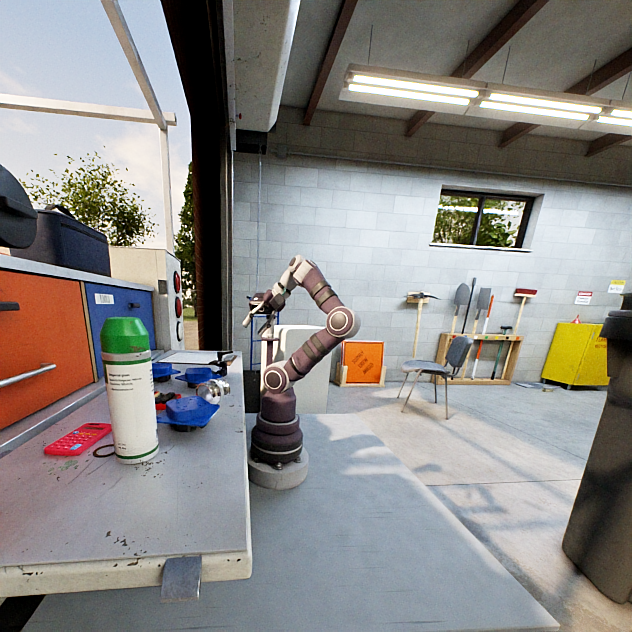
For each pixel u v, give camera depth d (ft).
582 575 3.601
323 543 1.570
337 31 6.415
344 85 7.104
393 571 1.416
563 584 3.471
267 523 1.700
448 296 12.086
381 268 11.444
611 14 6.325
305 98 9.190
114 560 0.854
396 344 12.459
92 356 2.587
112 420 1.293
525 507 4.835
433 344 12.651
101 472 1.273
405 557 1.499
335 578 1.369
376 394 10.990
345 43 7.236
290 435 2.029
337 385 12.081
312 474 2.215
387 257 11.345
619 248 12.300
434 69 7.920
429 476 5.647
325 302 1.759
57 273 2.051
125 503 1.083
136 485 1.191
